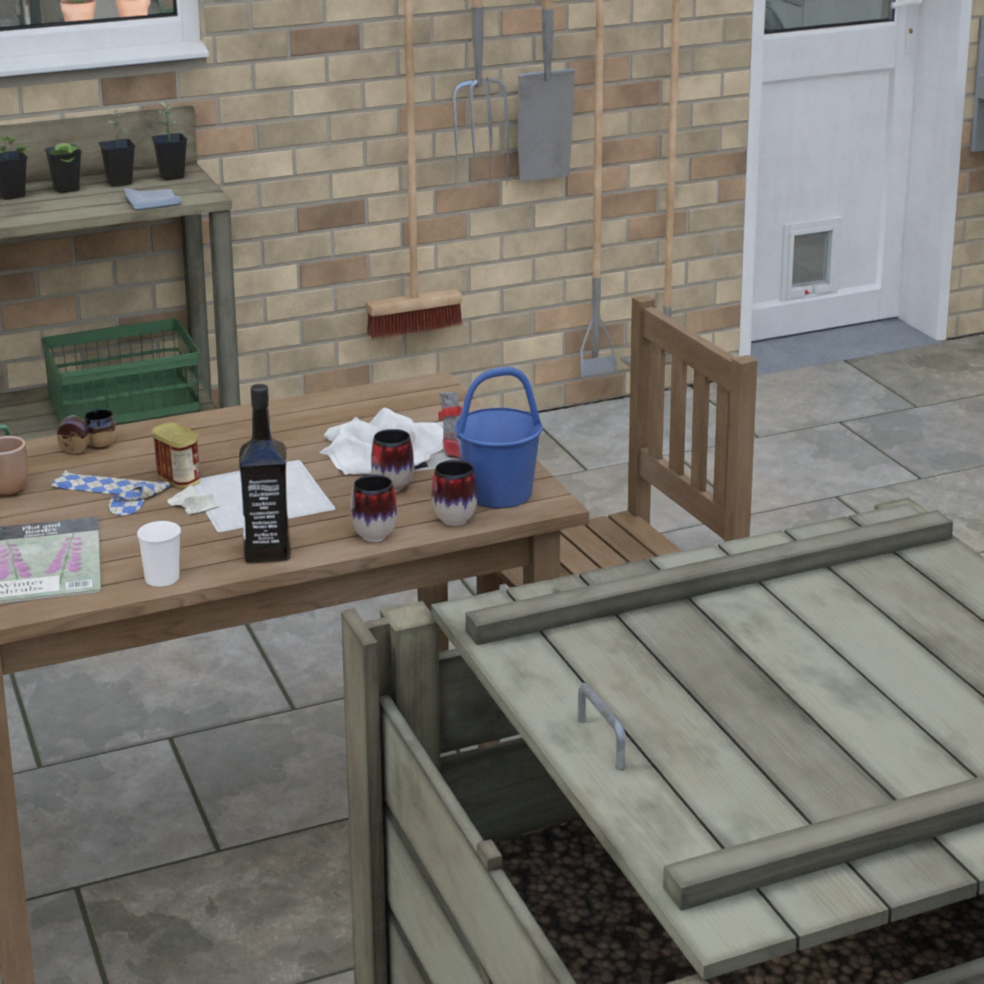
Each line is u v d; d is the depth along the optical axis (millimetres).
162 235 5325
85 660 4581
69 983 3496
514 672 2584
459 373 5844
